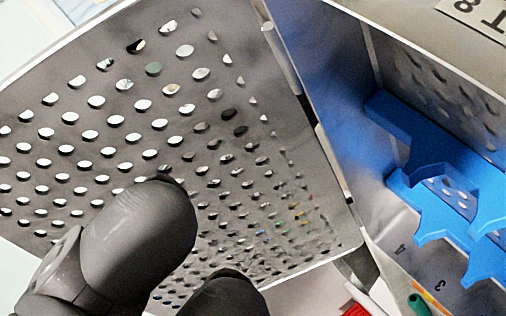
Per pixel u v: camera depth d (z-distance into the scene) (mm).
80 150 158
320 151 196
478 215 148
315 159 200
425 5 87
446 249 257
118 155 165
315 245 267
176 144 172
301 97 185
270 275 283
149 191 87
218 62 145
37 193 172
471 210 201
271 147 185
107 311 87
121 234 84
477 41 78
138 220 84
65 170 163
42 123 143
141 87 144
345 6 95
